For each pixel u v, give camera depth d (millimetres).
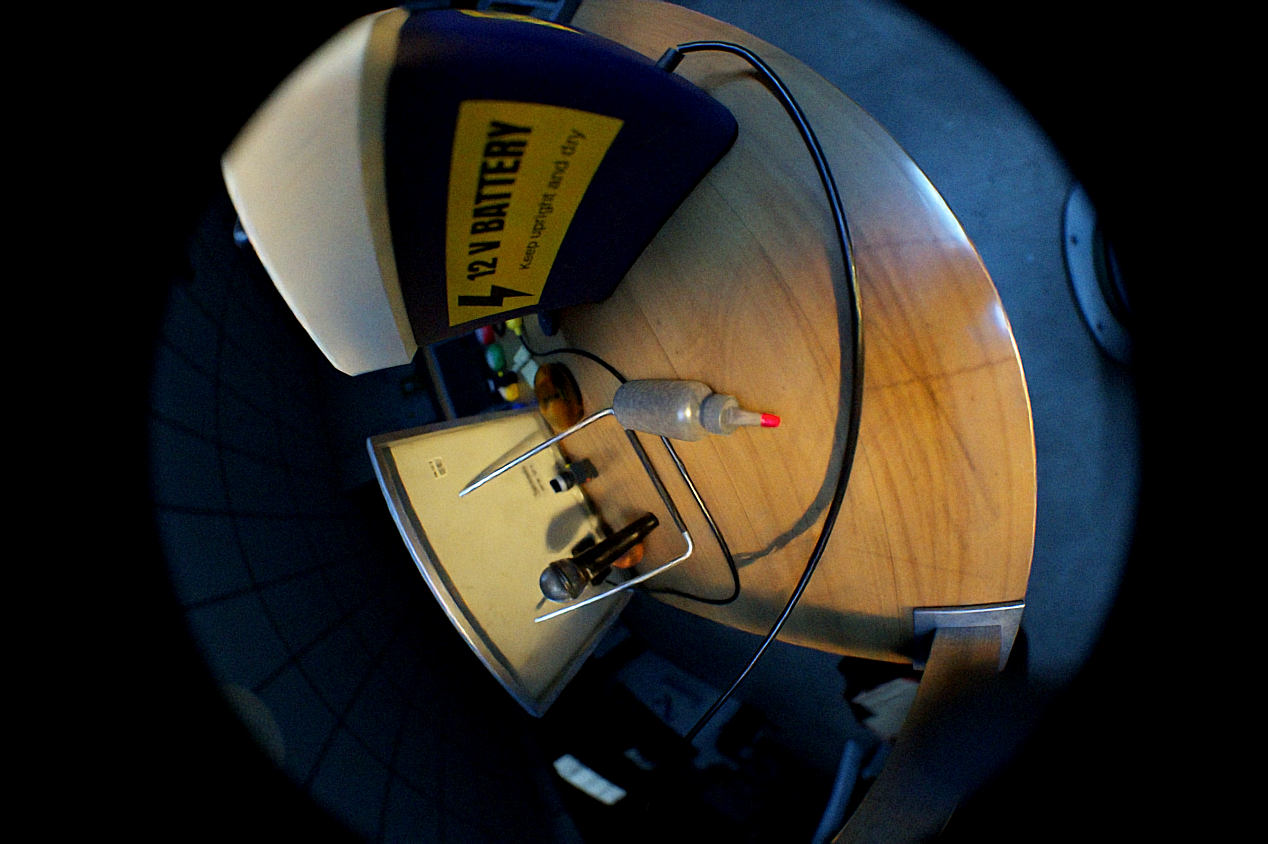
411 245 97
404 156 53
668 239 197
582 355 352
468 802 949
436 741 1485
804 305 148
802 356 163
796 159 104
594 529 553
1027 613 305
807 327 152
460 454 385
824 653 1251
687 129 102
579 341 355
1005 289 300
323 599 1446
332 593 1646
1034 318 253
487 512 382
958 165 235
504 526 395
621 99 74
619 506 463
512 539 395
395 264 101
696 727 167
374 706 1136
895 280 101
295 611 969
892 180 75
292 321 2189
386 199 66
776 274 152
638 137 101
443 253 116
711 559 326
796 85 72
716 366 218
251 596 558
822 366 155
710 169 143
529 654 312
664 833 3472
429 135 52
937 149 253
